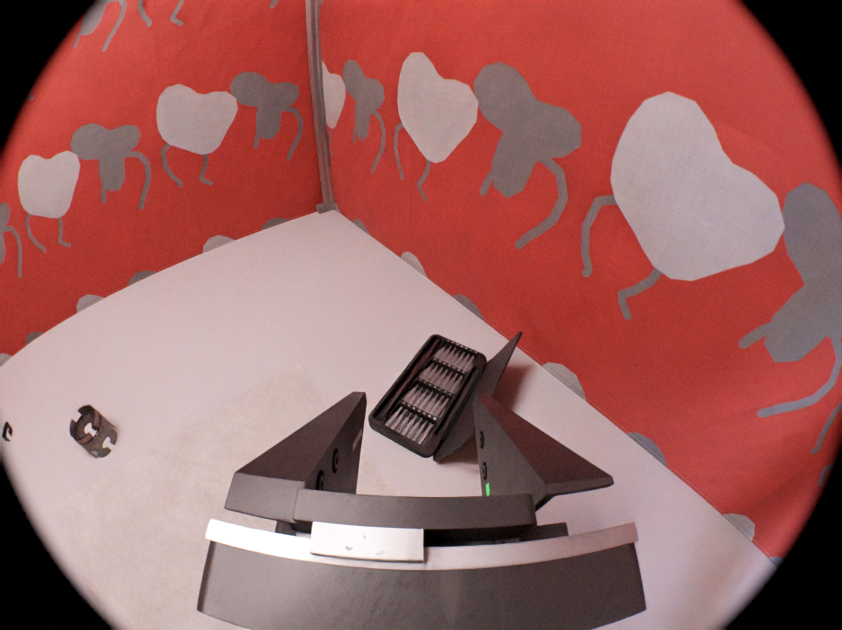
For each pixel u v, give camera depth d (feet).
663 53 0.493
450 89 1.059
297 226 2.145
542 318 1.198
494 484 0.368
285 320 1.459
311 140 1.976
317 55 1.602
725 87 0.416
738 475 0.671
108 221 1.358
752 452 0.621
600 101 0.689
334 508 0.193
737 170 0.487
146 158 1.351
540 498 0.226
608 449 1.006
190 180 1.603
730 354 0.648
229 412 1.077
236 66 1.396
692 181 0.594
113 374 1.135
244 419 1.063
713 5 0.302
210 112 1.461
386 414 1.085
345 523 0.186
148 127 1.266
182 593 0.573
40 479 0.635
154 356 1.242
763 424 0.582
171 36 1.046
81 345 1.234
